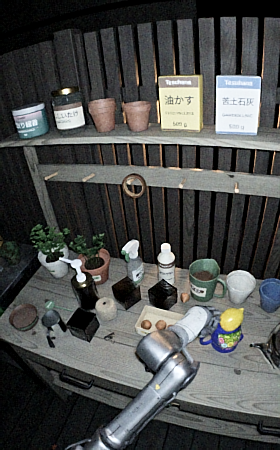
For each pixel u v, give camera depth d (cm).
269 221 92.1
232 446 111.8
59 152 104.5
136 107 67.8
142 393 51.1
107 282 110.9
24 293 108.8
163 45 69.0
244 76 56.2
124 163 97.7
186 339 60.0
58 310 100.3
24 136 82.6
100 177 96.6
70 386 124.5
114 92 82.5
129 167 90.4
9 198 130.9
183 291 103.1
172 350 53.8
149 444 118.0
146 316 94.7
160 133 69.8
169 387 49.8
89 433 124.6
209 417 106.0
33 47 79.8
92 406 137.8
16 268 125.7
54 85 86.7
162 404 49.8
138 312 96.9
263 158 79.6
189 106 65.0
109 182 96.7
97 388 123.2
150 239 115.8
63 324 88.8
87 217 121.7
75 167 97.5
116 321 94.3
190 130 68.8
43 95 90.4
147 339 56.0
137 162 95.7
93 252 98.9
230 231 100.1
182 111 66.5
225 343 75.1
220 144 63.3
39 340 89.1
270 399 64.7
